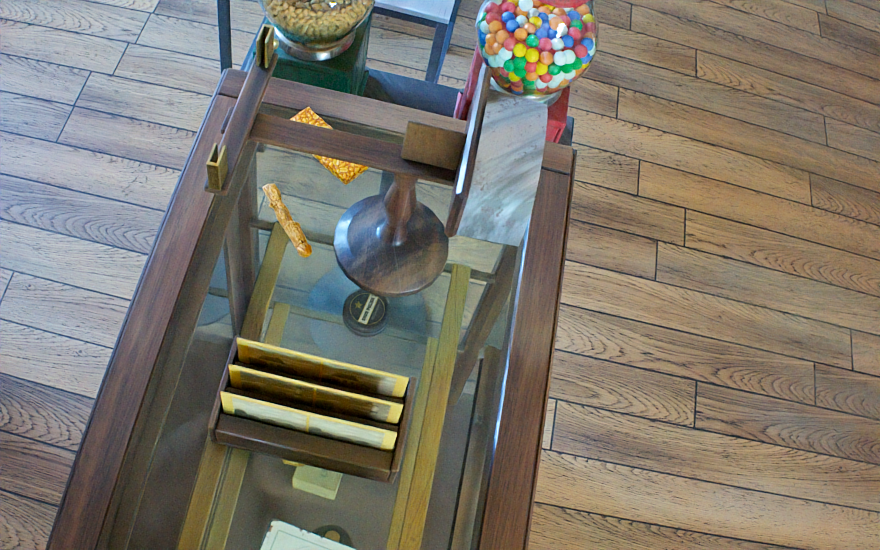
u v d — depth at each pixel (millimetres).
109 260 2186
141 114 2417
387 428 920
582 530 2030
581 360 2248
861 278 2518
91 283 2148
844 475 2193
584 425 2162
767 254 2503
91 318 2103
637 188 2544
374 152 923
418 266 1047
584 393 2204
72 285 2137
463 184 825
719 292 2412
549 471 2091
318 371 919
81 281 2146
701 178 2602
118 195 2280
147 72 2492
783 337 2373
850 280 2507
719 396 2255
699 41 2899
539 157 855
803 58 2953
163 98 2454
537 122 877
